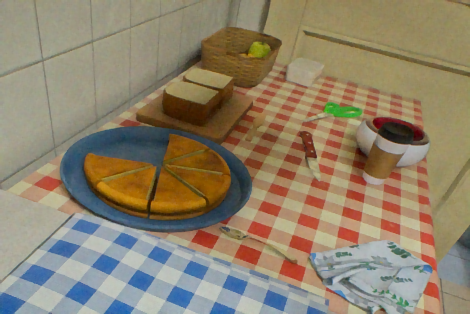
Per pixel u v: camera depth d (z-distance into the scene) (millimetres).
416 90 1292
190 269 329
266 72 1134
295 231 640
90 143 723
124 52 847
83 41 708
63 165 642
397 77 1288
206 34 1255
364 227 677
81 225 352
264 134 884
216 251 577
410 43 1215
